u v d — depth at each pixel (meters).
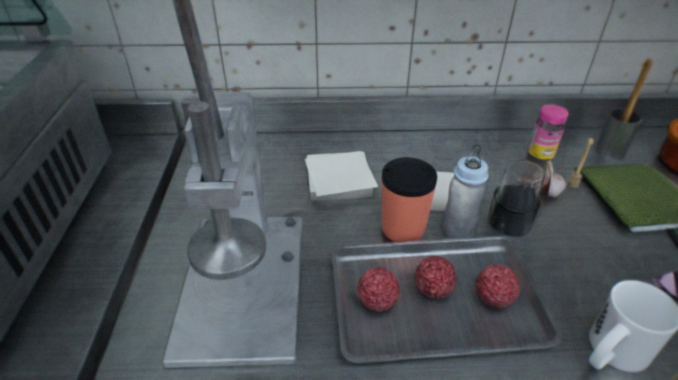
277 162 0.999
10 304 0.661
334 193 0.898
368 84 1.043
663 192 0.904
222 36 0.964
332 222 0.859
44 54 0.787
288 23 0.952
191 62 0.496
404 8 0.941
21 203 0.687
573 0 0.943
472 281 0.750
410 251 0.792
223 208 0.561
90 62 0.989
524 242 0.822
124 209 0.883
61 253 0.797
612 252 0.805
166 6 0.923
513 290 0.681
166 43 0.969
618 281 0.756
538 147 0.985
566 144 1.056
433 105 1.057
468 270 0.767
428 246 0.790
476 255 0.793
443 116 1.076
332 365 0.642
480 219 0.867
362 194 0.907
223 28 0.954
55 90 0.781
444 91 1.060
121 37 0.958
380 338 0.670
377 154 1.023
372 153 1.026
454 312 0.705
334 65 1.012
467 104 1.059
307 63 1.007
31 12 0.922
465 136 1.079
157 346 0.663
